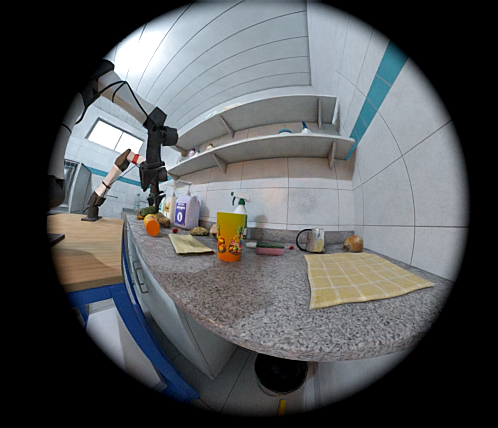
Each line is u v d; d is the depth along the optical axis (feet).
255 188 2.230
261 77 2.144
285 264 0.852
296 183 1.970
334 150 1.387
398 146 0.312
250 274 0.651
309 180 1.892
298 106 1.588
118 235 0.511
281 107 1.719
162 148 5.523
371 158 0.820
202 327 0.504
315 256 0.959
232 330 0.180
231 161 2.450
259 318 0.252
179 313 0.384
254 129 2.489
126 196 3.423
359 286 0.293
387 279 0.215
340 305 0.235
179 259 0.640
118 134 1.934
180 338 0.373
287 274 0.657
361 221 1.215
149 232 0.901
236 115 2.049
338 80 0.689
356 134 1.018
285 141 1.599
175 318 0.387
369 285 0.258
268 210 2.082
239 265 0.789
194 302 0.273
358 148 1.096
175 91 2.017
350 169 1.563
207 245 1.225
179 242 0.982
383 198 0.680
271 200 2.089
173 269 0.470
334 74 0.666
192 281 0.427
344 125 1.305
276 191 2.079
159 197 1.484
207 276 0.529
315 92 2.046
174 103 2.664
